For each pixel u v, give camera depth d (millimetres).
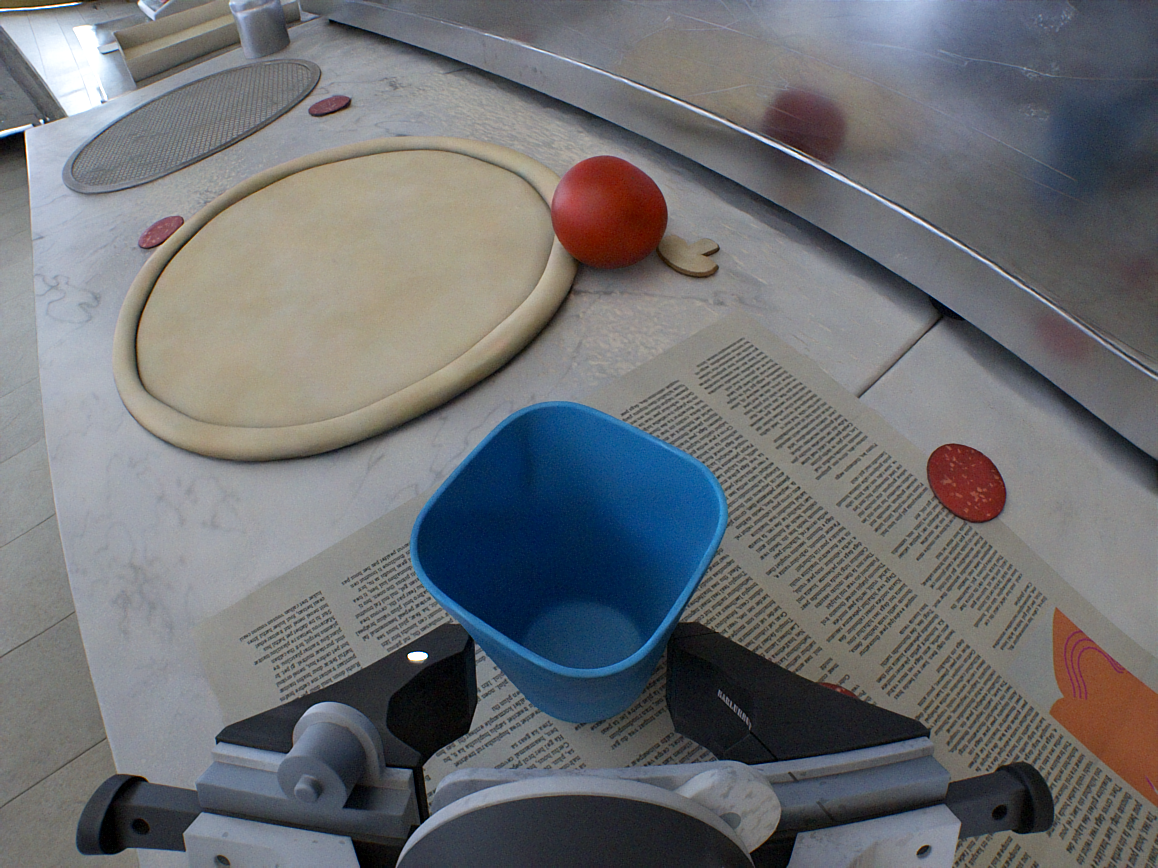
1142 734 185
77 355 345
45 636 1063
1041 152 222
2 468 1363
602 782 76
